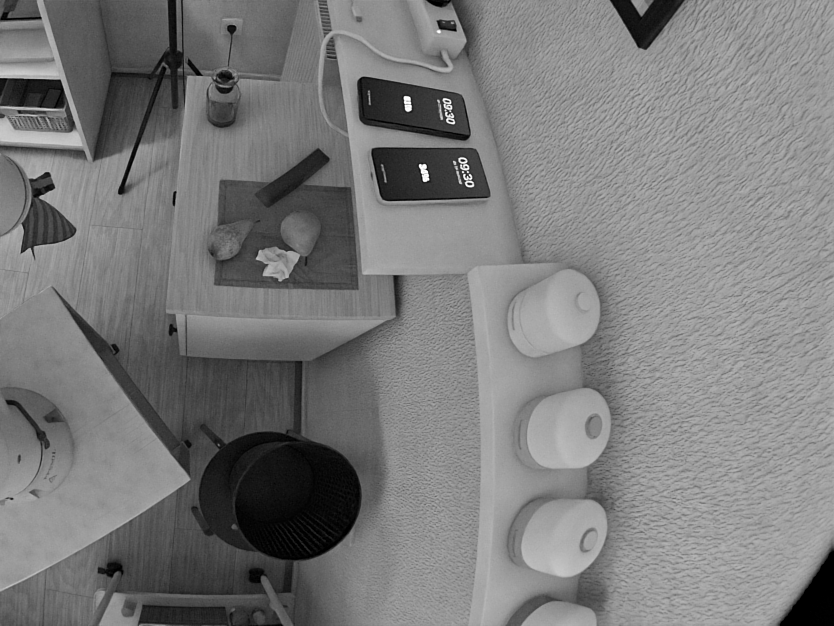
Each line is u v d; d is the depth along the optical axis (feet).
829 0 0.242
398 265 1.484
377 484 2.361
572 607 0.535
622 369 0.870
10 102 5.625
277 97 3.291
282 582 3.451
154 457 2.189
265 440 3.054
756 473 0.286
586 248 1.133
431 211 1.585
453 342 1.898
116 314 4.989
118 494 2.076
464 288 1.883
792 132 0.404
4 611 3.163
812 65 0.328
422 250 1.509
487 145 1.734
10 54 4.795
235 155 3.046
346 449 3.033
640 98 0.928
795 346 0.313
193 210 2.847
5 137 5.708
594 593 0.587
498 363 1.084
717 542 0.290
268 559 3.600
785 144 0.426
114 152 6.052
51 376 2.405
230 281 2.617
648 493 0.603
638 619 0.368
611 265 1.008
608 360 0.937
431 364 2.069
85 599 3.332
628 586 0.485
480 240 1.521
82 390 2.371
